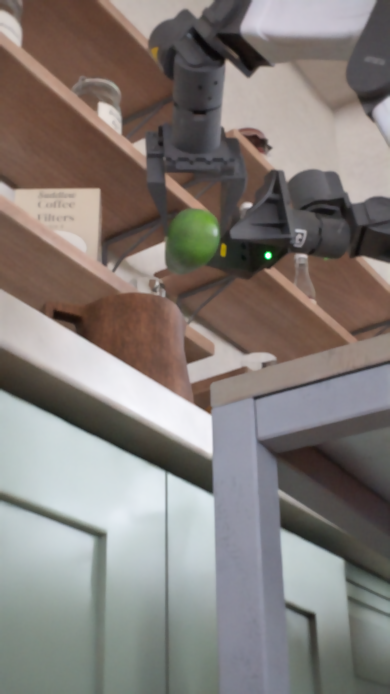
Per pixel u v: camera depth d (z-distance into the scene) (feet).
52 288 4.870
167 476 2.603
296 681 2.904
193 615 2.521
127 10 7.444
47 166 5.448
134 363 3.107
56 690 2.070
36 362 2.176
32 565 2.116
